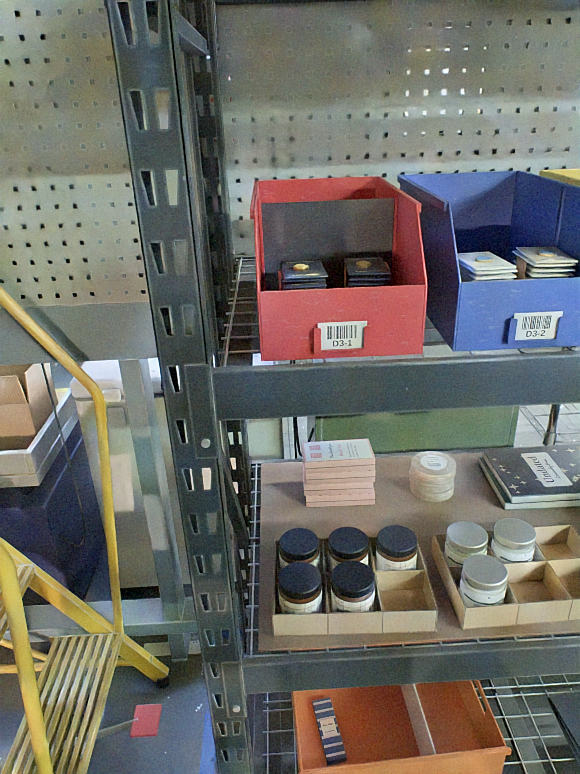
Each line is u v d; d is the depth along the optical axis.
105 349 1.356
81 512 1.894
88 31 1.081
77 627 1.740
